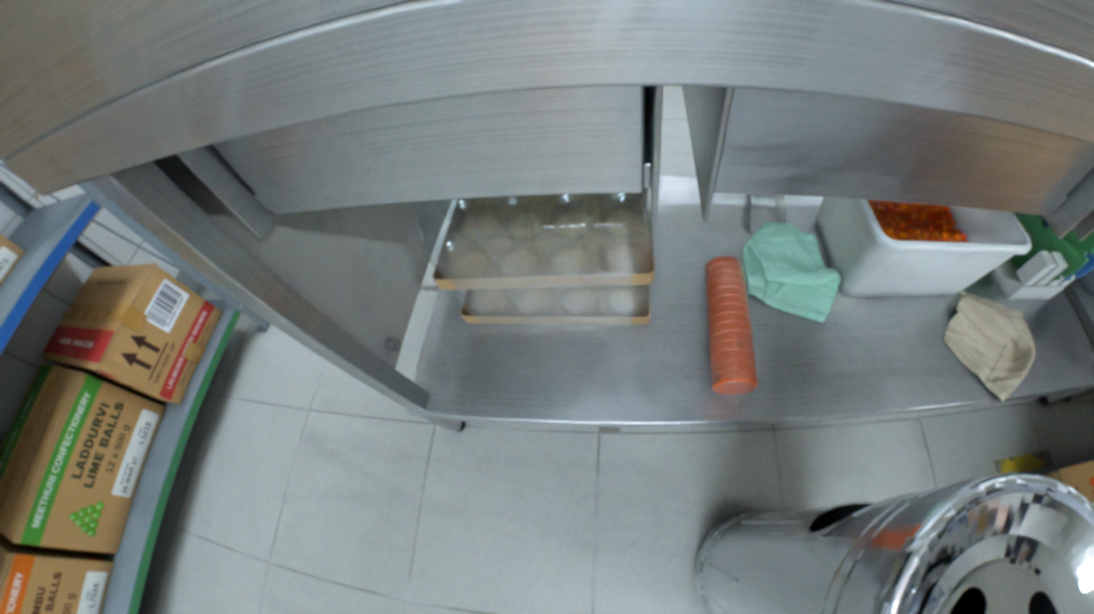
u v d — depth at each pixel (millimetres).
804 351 726
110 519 506
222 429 823
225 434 816
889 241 593
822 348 728
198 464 763
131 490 575
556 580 681
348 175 284
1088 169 241
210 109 125
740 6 108
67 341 543
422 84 131
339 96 131
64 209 471
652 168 279
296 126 238
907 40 110
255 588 618
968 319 739
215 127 133
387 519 735
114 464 546
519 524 741
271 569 647
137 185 196
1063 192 269
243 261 309
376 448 821
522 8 109
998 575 174
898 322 753
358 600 635
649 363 724
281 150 255
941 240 748
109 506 511
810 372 703
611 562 700
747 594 360
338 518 727
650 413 672
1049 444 750
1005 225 648
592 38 119
